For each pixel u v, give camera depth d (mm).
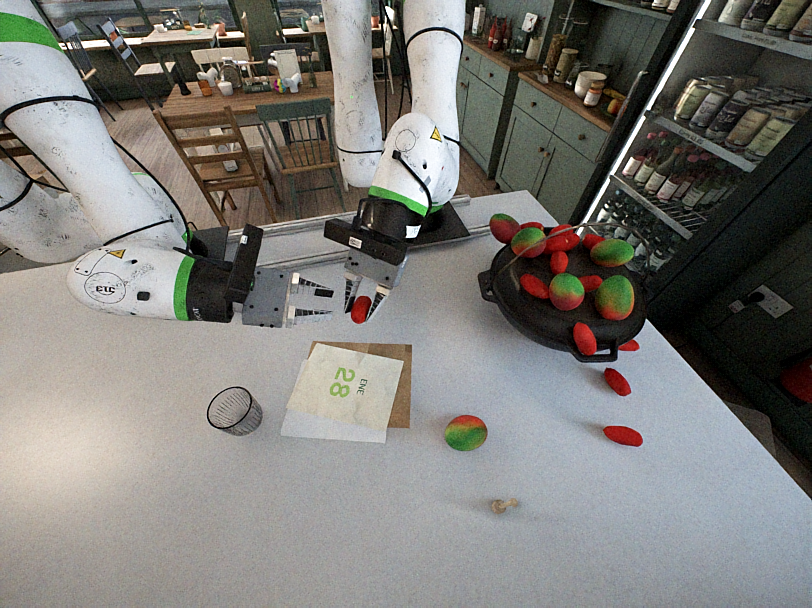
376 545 512
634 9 1515
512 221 760
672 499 558
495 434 628
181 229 804
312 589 476
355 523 531
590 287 632
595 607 467
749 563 500
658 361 738
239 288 393
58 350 733
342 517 536
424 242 946
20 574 478
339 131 774
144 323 787
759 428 1392
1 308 810
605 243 668
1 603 456
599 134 1613
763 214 1051
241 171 2057
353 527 527
